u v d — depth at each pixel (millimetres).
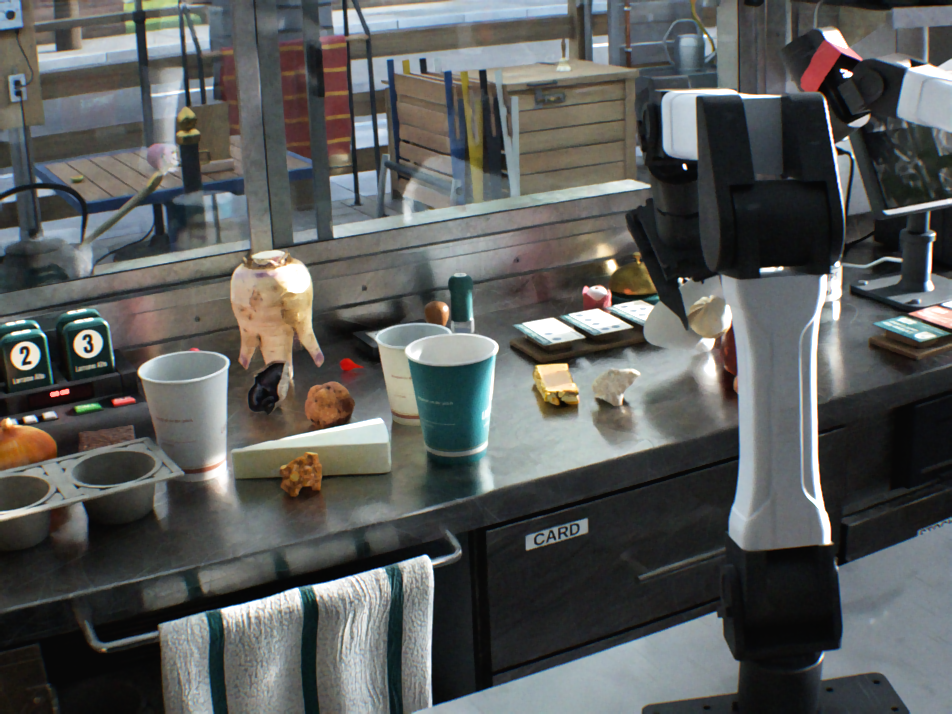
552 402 1442
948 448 1544
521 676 1329
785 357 913
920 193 1655
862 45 1970
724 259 908
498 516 1262
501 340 1665
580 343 1616
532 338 1625
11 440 1258
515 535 1277
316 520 1208
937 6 1733
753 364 918
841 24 1798
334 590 1150
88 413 1391
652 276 1291
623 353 1599
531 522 1282
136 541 1177
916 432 1508
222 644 1109
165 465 1227
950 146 1697
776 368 913
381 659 1191
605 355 1595
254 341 1532
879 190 1630
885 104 1395
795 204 902
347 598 1153
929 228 1904
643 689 1035
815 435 925
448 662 1403
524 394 1486
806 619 943
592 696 1031
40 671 1087
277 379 1485
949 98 1346
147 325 1571
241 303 1510
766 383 916
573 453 1326
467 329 1710
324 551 1185
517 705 1024
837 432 1445
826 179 907
